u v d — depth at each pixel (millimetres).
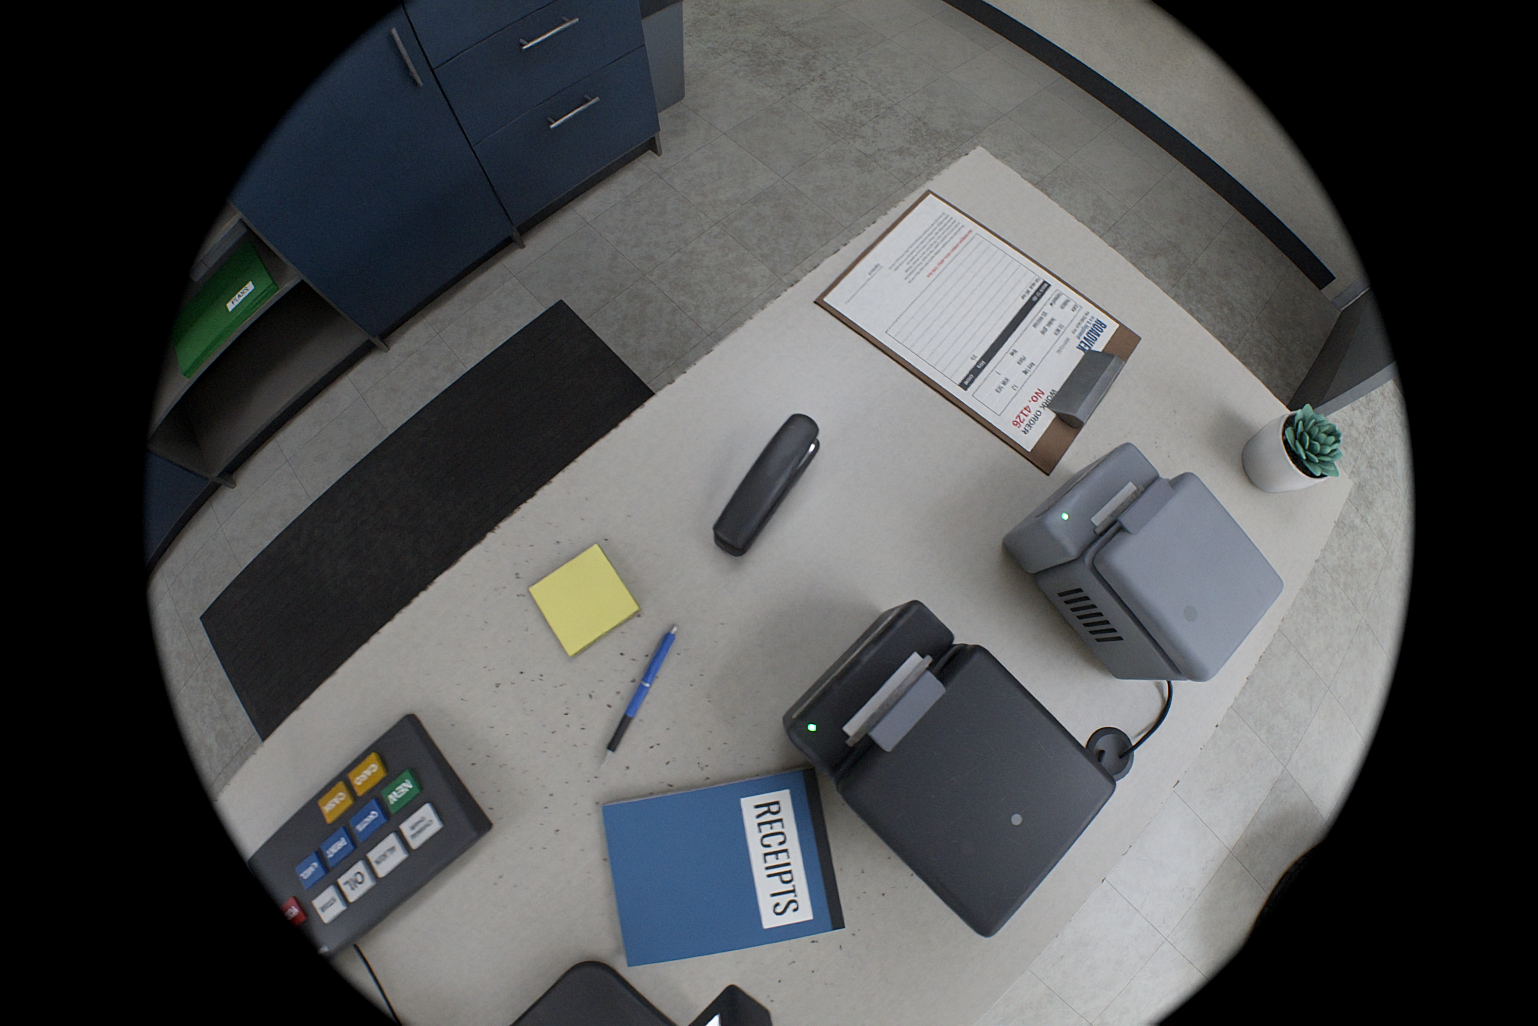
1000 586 531
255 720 1321
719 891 445
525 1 1115
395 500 1491
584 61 1362
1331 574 1528
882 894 457
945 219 641
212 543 1450
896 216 645
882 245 627
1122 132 1984
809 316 604
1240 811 1340
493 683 494
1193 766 1374
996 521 548
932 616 418
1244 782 1362
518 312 1672
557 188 1634
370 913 404
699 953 431
